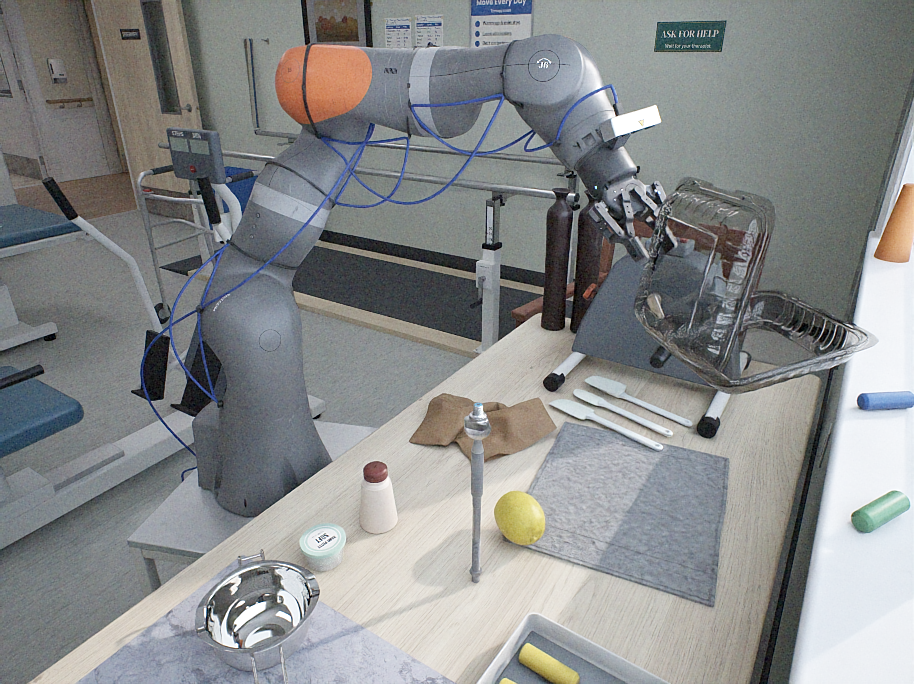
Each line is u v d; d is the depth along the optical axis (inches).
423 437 47.98
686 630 32.58
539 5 137.26
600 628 32.70
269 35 182.97
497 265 116.76
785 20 114.04
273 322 41.30
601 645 31.77
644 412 52.11
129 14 201.68
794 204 123.97
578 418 50.70
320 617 33.32
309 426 48.03
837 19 109.89
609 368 59.28
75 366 122.46
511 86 34.03
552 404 52.49
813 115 116.92
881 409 35.02
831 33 111.06
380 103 37.92
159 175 224.46
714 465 45.20
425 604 34.13
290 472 46.80
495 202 111.12
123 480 86.59
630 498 41.90
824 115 115.98
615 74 133.72
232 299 41.06
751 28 117.34
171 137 87.71
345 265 174.39
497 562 36.92
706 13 120.46
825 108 115.51
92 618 68.24
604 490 42.66
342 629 32.63
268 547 38.05
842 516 27.02
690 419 51.11
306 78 37.57
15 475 79.18
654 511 40.72
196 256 186.77
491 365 59.87
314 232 42.59
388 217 183.08
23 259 184.88
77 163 297.38
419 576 35.94
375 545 38.19
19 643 65.38
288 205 40.74
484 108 153.49
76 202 253.60
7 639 65.82
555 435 49.03
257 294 41.54
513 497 37.76
